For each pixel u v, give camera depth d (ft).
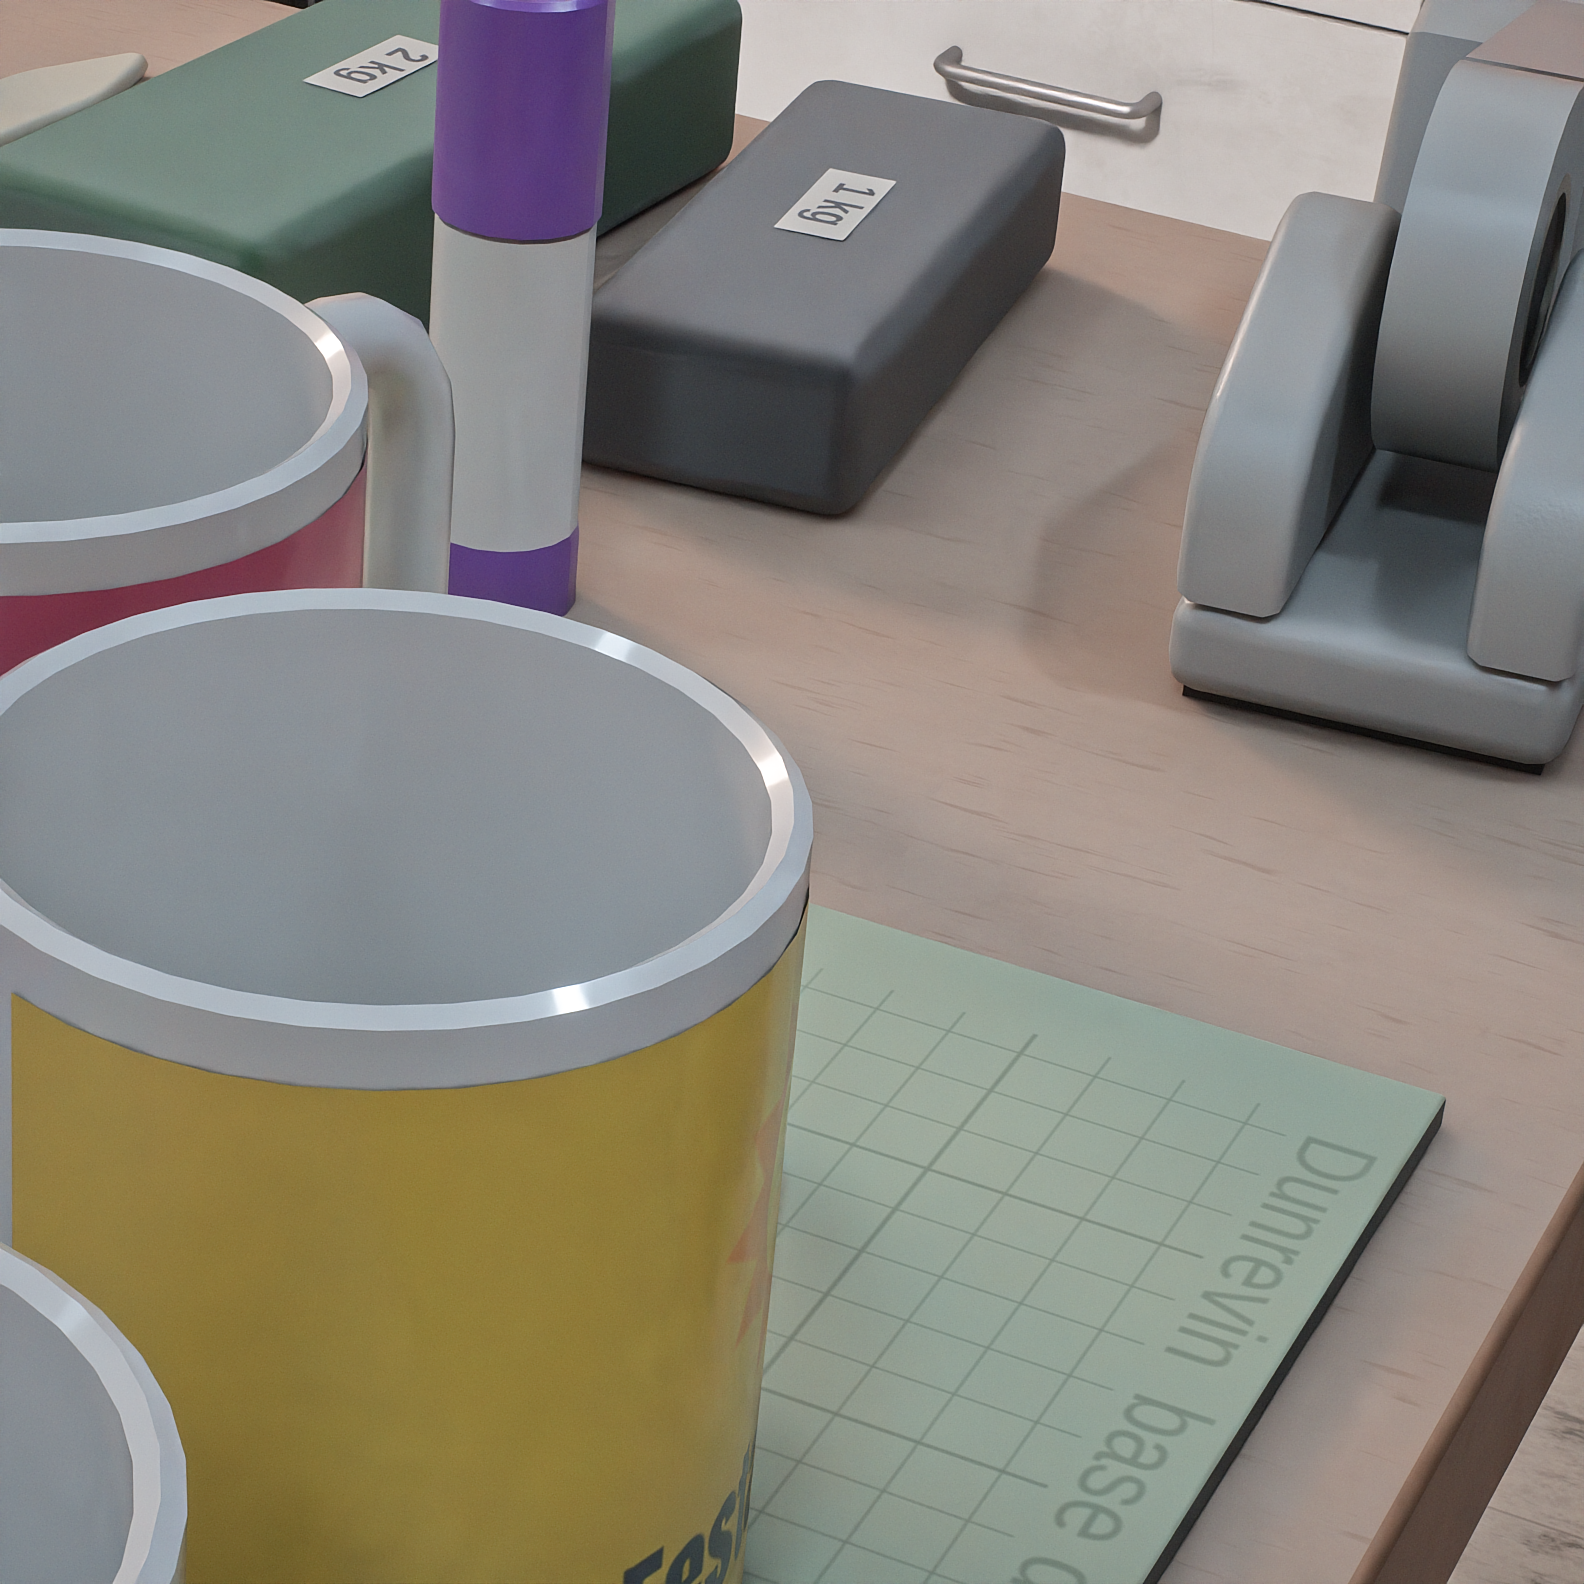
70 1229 1.286
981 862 1.998
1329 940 1.962
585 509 2.287
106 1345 1.086
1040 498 2.342
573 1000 1.244
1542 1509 6.663
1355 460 2.218
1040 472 2.370
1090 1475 1.586
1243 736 2.124
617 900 1.471
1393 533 2.199
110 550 1.483
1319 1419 1.653
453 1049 1.233
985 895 1.973
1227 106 8.513
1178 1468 1.593
